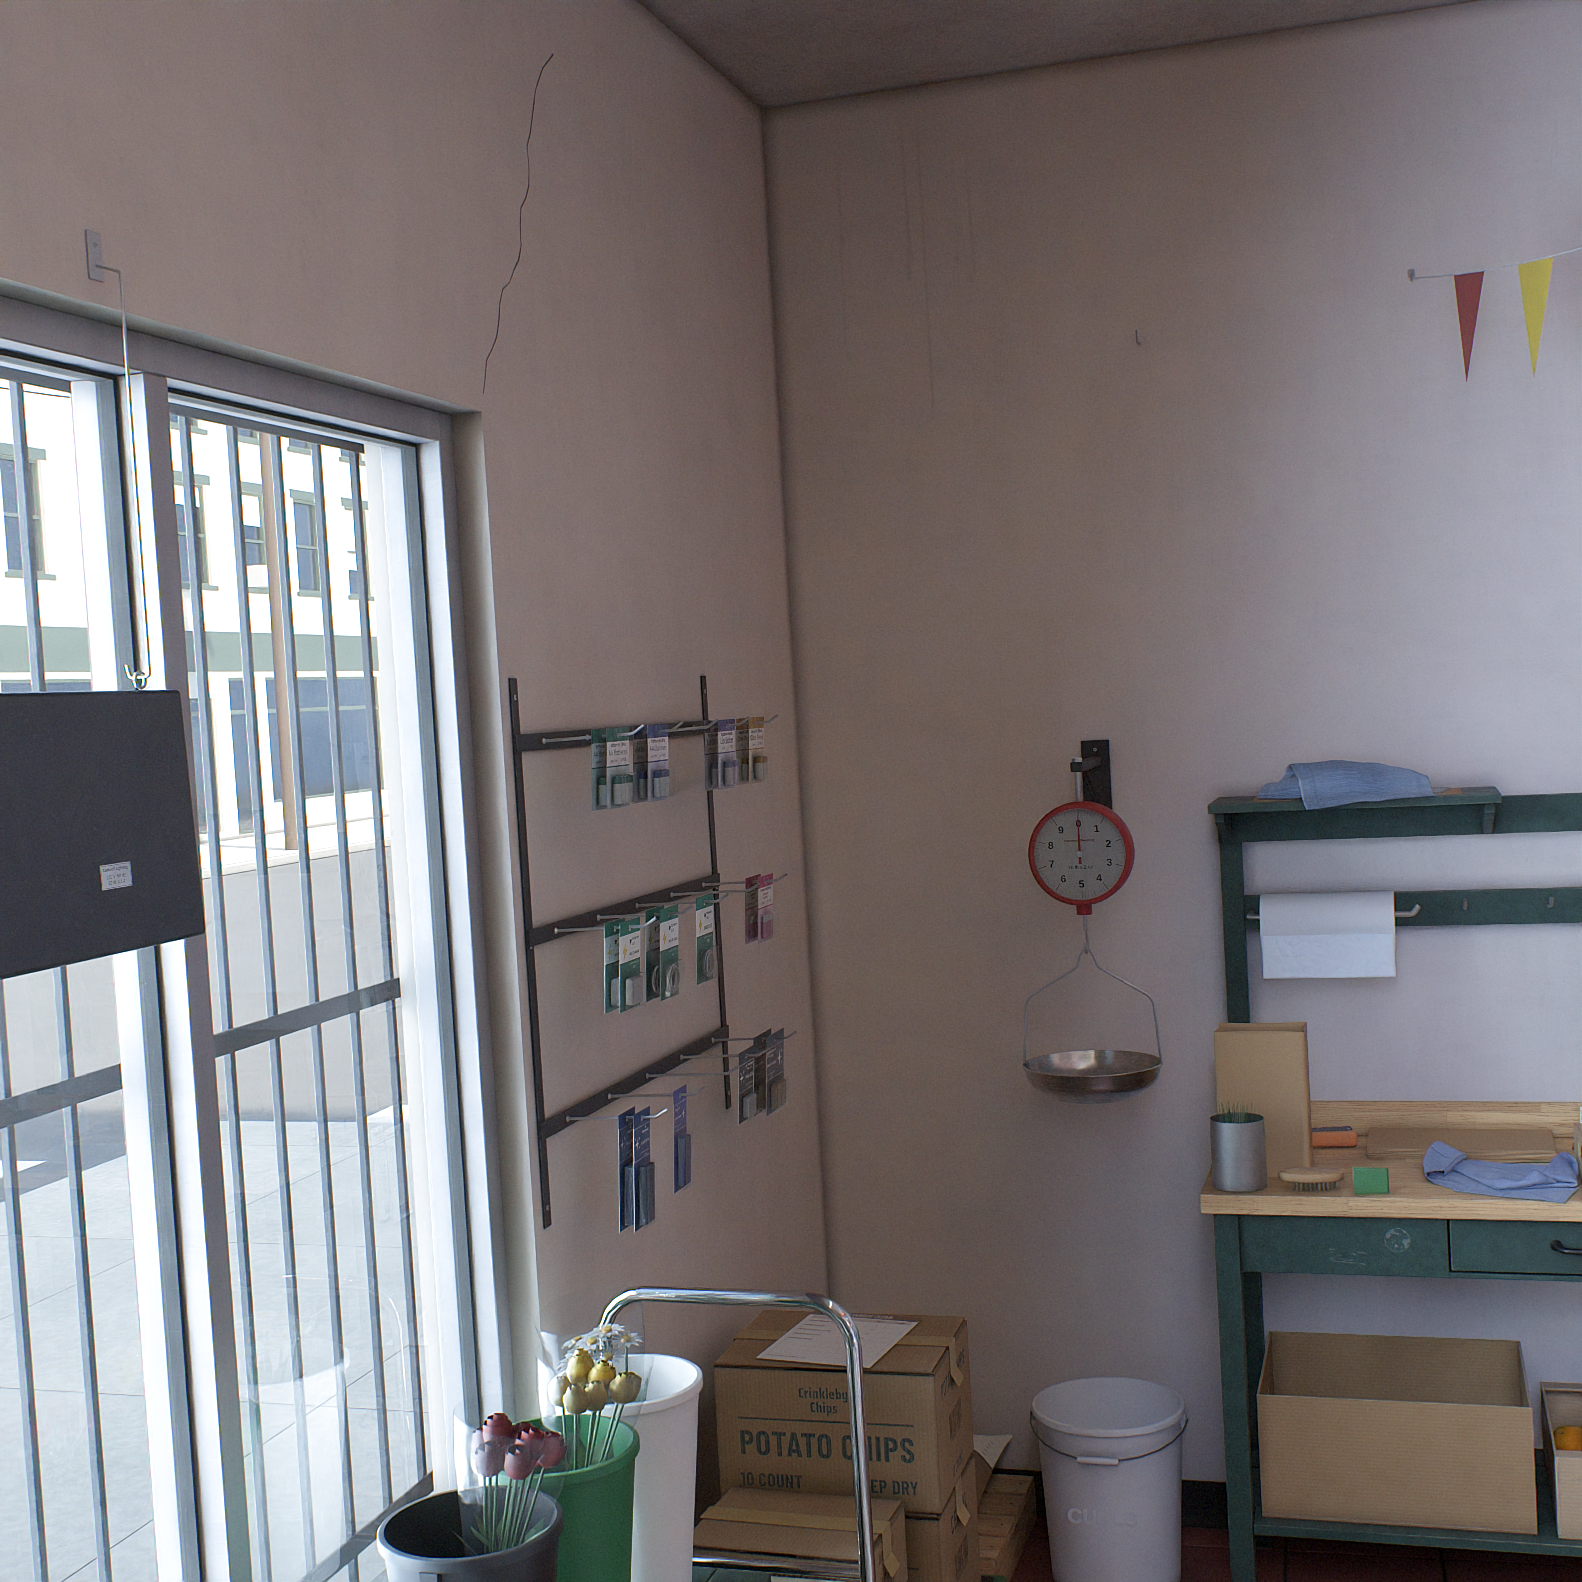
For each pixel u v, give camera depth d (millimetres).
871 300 4347
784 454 4427
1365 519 4069
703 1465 3692
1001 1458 4420
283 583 2876
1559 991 4013
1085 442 4228
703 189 3993
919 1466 3420
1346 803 3835
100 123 2116
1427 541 4036
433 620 2970
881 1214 4468
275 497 2871
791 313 4402
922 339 4318
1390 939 3933
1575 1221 3543
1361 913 3947
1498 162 3952
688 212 3901
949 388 4307
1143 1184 4288
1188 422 4162
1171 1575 3982
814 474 4409
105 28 2131
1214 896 4206
